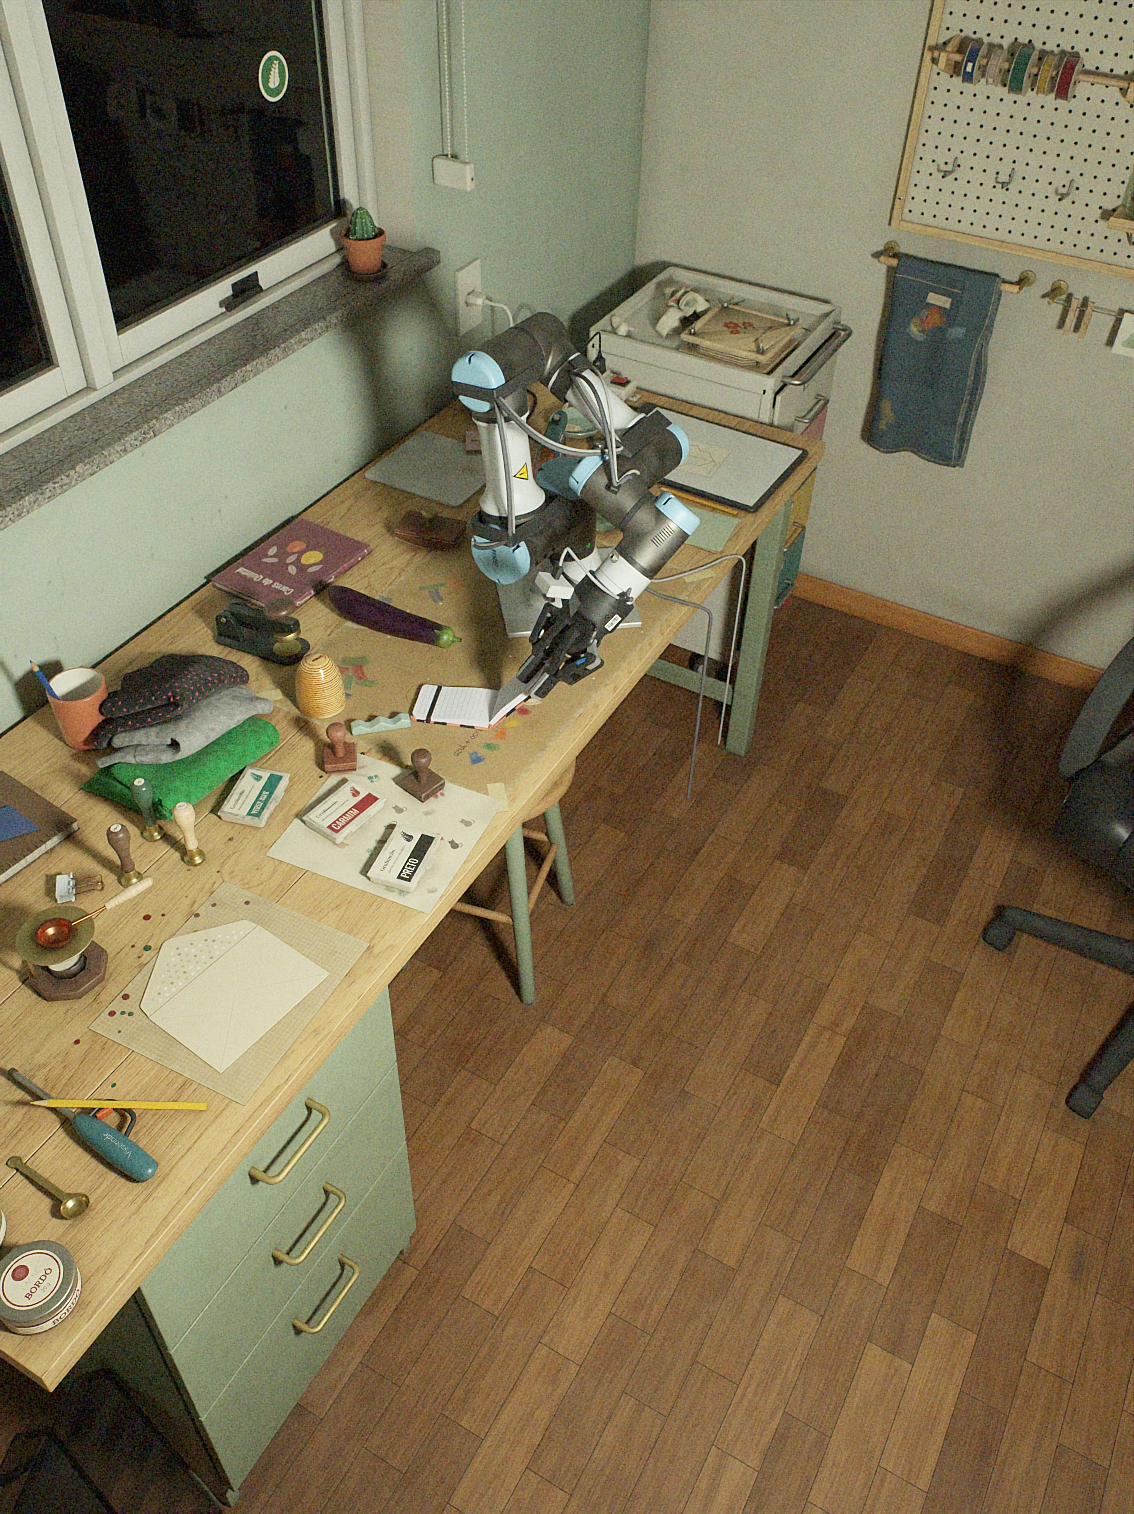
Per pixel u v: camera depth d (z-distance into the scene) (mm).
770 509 2150
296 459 2068
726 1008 2303
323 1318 1599
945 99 2375
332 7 1903
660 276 2727
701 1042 2248
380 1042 1528
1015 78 2211
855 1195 2041
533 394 2419
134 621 1864
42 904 1483
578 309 2756
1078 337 2453
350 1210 1635
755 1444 1766
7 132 1503
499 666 1823
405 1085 2171
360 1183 1633
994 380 2667
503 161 2293
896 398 2684
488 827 1589
